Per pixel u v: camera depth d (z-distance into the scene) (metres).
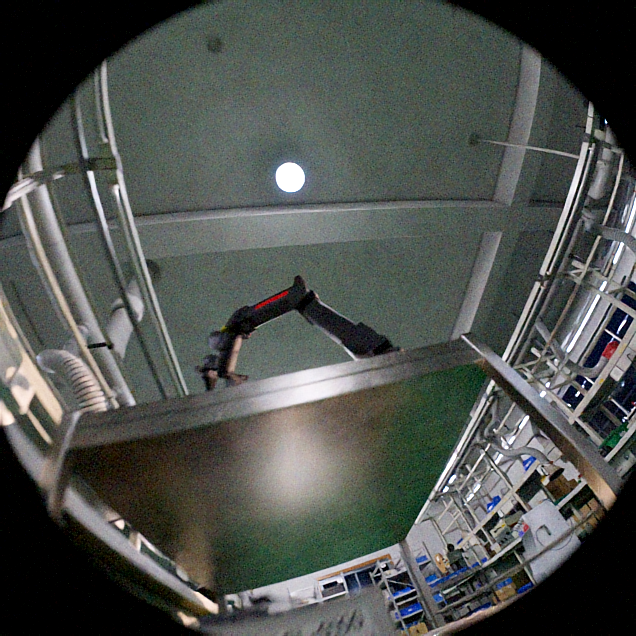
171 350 1.586
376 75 2.378
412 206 2.900
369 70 2.341
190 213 2.507
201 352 3.423
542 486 3.079
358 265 3.401
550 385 2.556
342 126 2.549
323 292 3.463
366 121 2.579
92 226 2.241
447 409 0.458
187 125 2.203
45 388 0.791
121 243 2.269
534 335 3.223
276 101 2.295
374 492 0.557
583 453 0.279
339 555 0.751
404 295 3.857
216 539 0.491
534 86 2.529
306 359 3.971
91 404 0.888
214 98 2.154
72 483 1.034
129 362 3.207
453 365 0.401
